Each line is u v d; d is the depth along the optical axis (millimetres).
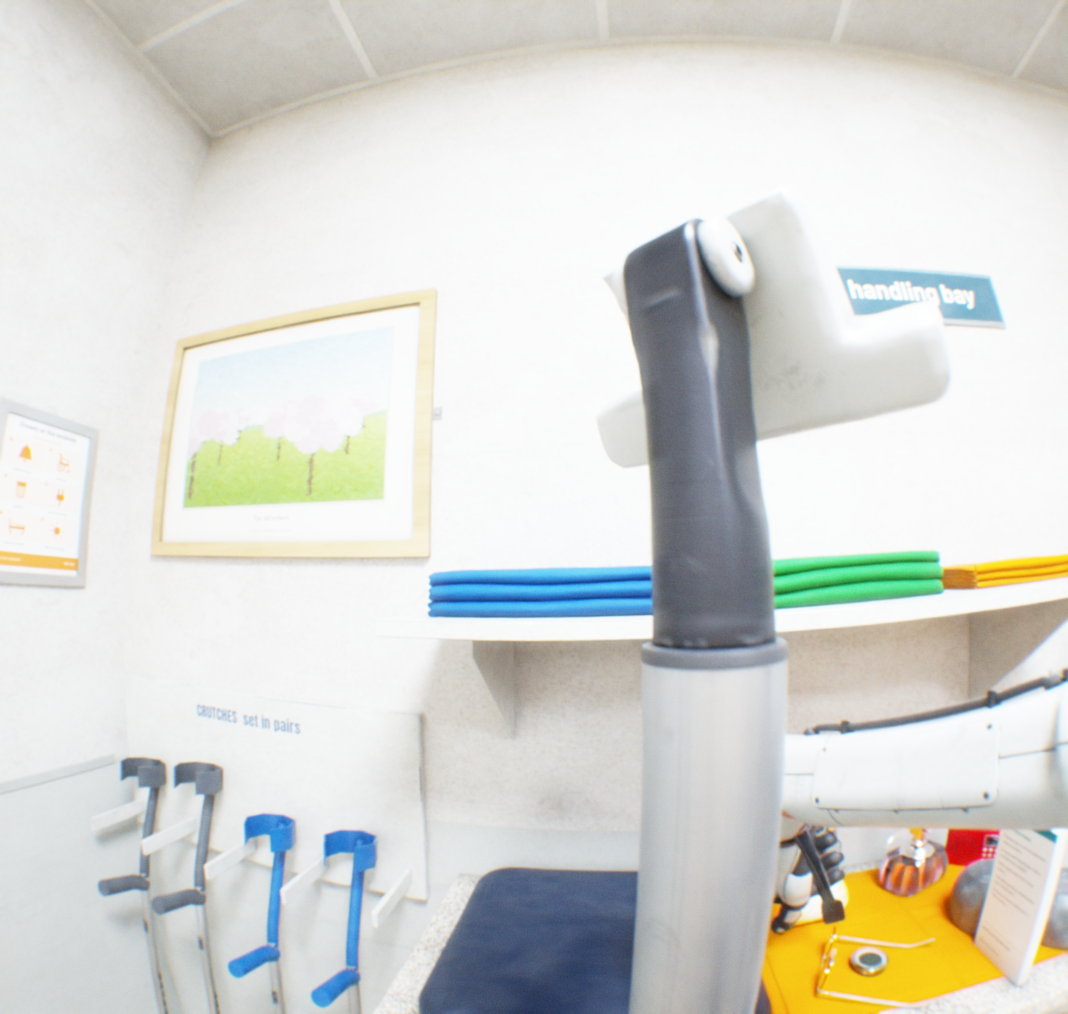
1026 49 696
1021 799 154
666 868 147
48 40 612
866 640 730
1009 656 578
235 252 1099
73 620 854
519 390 904
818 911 521
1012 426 725
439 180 1020
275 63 1011
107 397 971
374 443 929
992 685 611
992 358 750
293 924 811
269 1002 785
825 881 319
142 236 1029
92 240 881
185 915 852
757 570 160
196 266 1121
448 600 616
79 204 826
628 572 576
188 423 1025
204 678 929
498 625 546
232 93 1078
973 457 736
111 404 984
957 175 813
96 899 728
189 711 903
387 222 1024
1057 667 630
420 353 932
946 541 726
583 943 517
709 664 152
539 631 538
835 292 189
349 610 895
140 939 796
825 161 873
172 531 989
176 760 892
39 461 792
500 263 955
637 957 152
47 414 805
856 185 853
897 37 826
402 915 783
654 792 158
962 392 756
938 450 752
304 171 1107
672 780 152
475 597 605
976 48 764
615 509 842
